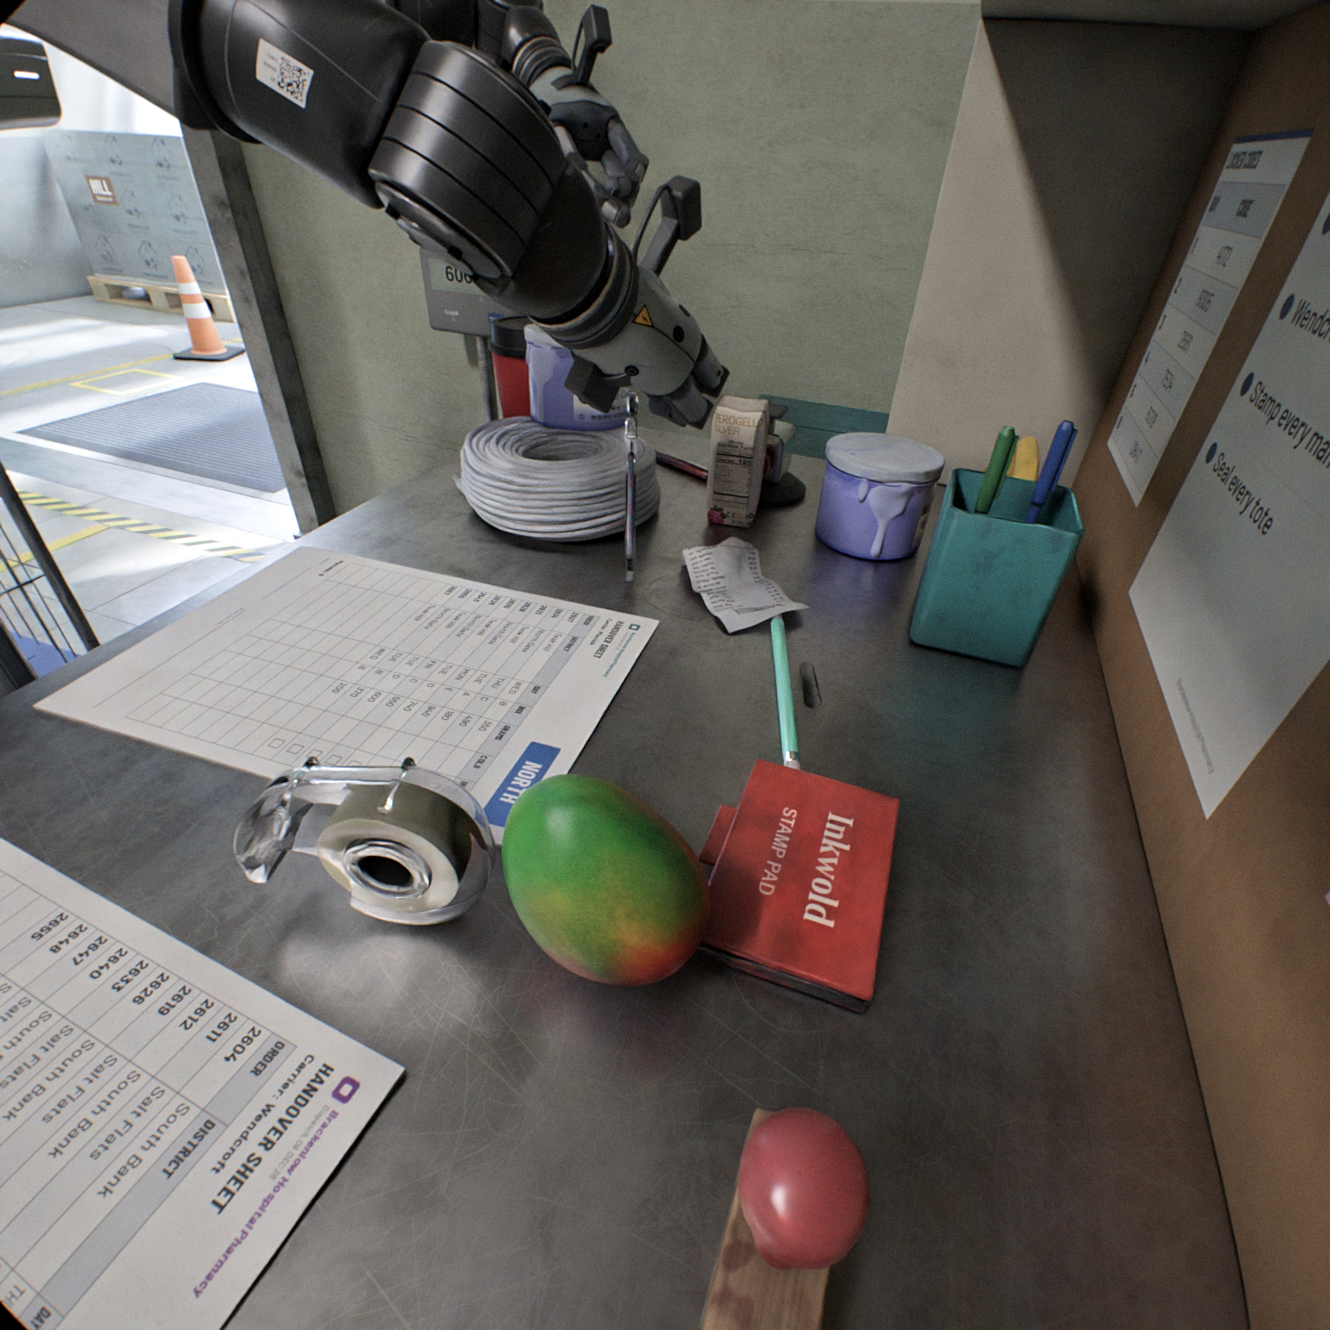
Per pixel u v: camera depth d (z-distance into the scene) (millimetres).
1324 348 297
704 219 1261
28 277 4415
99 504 2244
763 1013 267
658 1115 237
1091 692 448
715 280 1311
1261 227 392
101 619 1737
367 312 1595
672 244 385
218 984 261
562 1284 200
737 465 577
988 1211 220
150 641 430
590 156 649
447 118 248
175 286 4391
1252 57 472
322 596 482
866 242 1197
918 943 296
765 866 306
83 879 296
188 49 253
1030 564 423
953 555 436
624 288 342
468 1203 214
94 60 266
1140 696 395
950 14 1008
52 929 275
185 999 256
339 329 1645
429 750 369
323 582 497
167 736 365
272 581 494
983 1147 234
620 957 236
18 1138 217
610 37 582
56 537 2055
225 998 257
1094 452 631
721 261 1290
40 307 4398
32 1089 229
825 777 353
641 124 1212
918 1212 219
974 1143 235
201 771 349
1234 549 330
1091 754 399
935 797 365
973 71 545
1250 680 289
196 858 308
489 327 1394
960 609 454
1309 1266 184
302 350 1714
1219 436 378
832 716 414
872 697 431
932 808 359
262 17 244
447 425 1692
